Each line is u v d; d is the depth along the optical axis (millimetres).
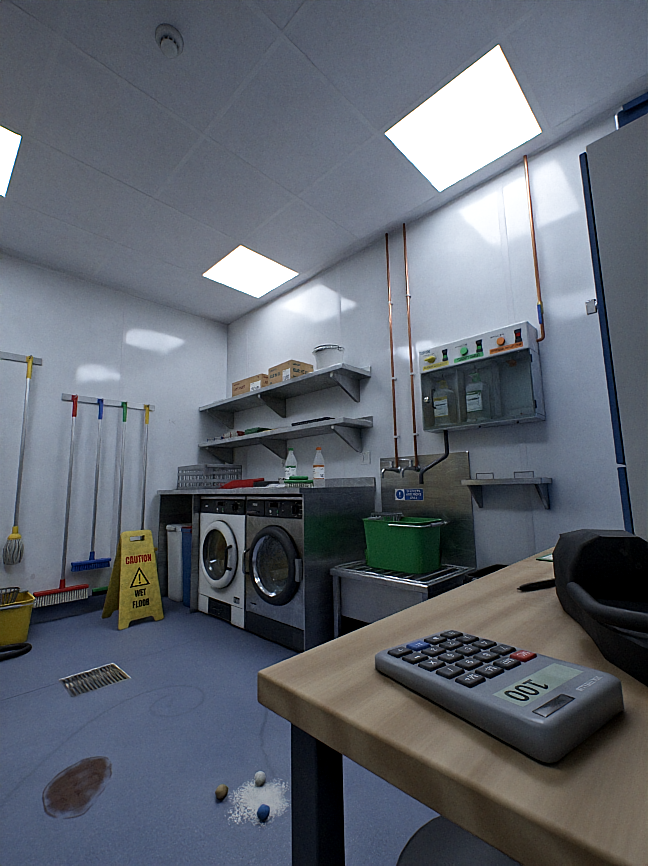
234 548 2606
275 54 1566
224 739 1424
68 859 971
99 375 3193
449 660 299
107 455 3169
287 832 1035
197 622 2684
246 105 1772
